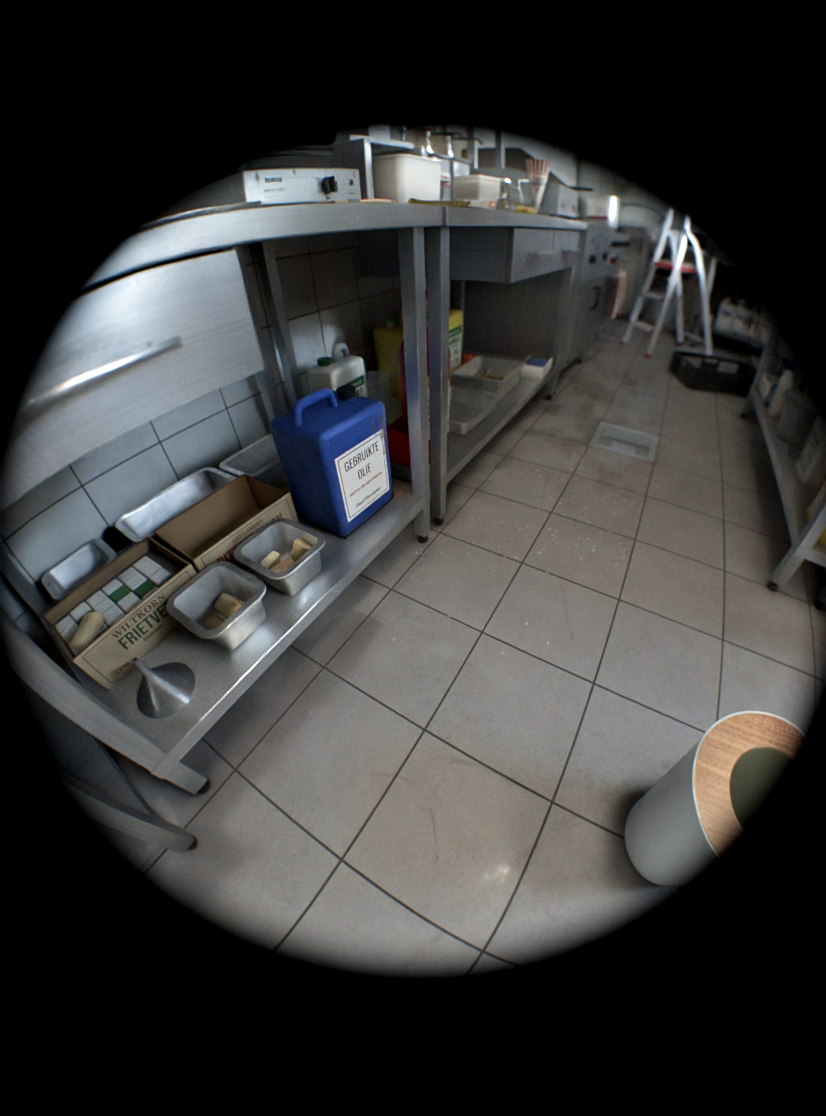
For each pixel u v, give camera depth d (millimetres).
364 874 621
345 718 844
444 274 807
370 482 985
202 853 635
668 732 780
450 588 1116
